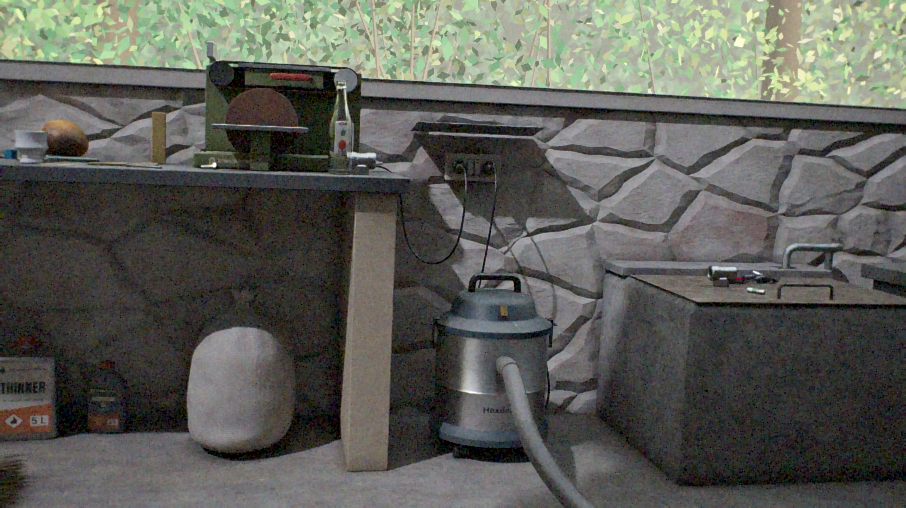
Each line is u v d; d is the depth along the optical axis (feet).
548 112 10.040
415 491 7.904
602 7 15.549
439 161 9.898
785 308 8.304
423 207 9.926
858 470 8.580
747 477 8.387
